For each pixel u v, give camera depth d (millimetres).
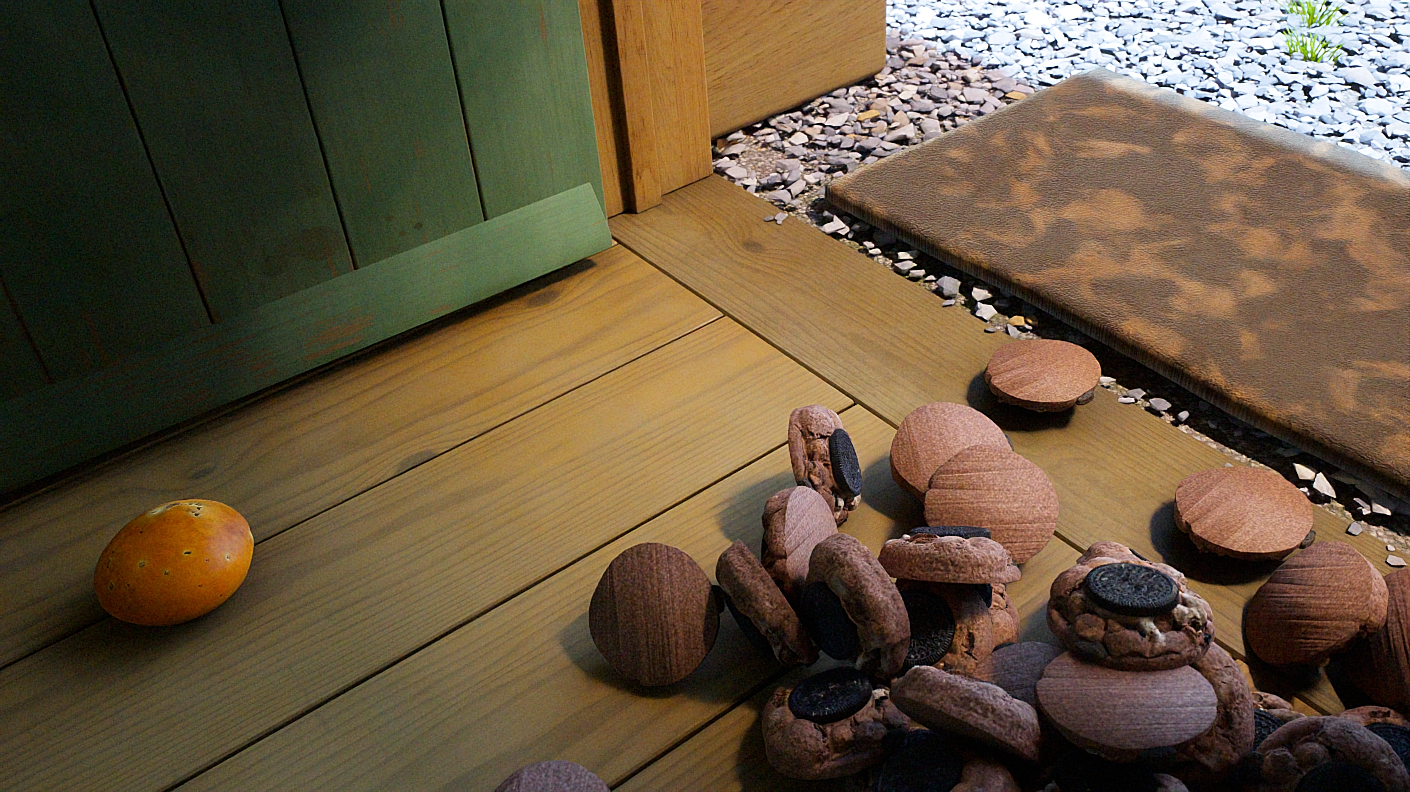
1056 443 899
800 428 812
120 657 797
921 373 977
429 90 982
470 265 1061
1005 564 697
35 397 911
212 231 933
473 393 998
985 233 1100
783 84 1347
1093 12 1550
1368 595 682
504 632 791
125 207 888
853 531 842
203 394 961
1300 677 720
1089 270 1043
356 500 903
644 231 1186
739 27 1273
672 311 1073
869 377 978
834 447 809
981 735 606
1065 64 1432
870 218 1156
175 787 719
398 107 973
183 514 818
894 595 675
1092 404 932
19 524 908
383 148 982
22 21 796
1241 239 1080
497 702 747
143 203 894
